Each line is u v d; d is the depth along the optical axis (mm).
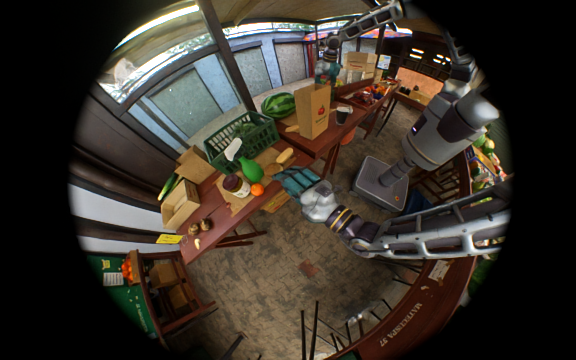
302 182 318
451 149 238
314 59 3555
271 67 3177
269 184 515
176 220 426
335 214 244
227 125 606
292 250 1034
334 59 328
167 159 493
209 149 572
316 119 461
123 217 327
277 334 470
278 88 3898
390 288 570
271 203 1078
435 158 339
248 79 3078
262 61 2770
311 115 419
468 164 261
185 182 519
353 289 686
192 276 903
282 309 670
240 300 745
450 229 52
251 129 573
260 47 2253
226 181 413
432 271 189
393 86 883
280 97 560
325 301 670
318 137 567
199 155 515
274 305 704
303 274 877
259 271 944
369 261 809
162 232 706
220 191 544
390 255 130
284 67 3437
